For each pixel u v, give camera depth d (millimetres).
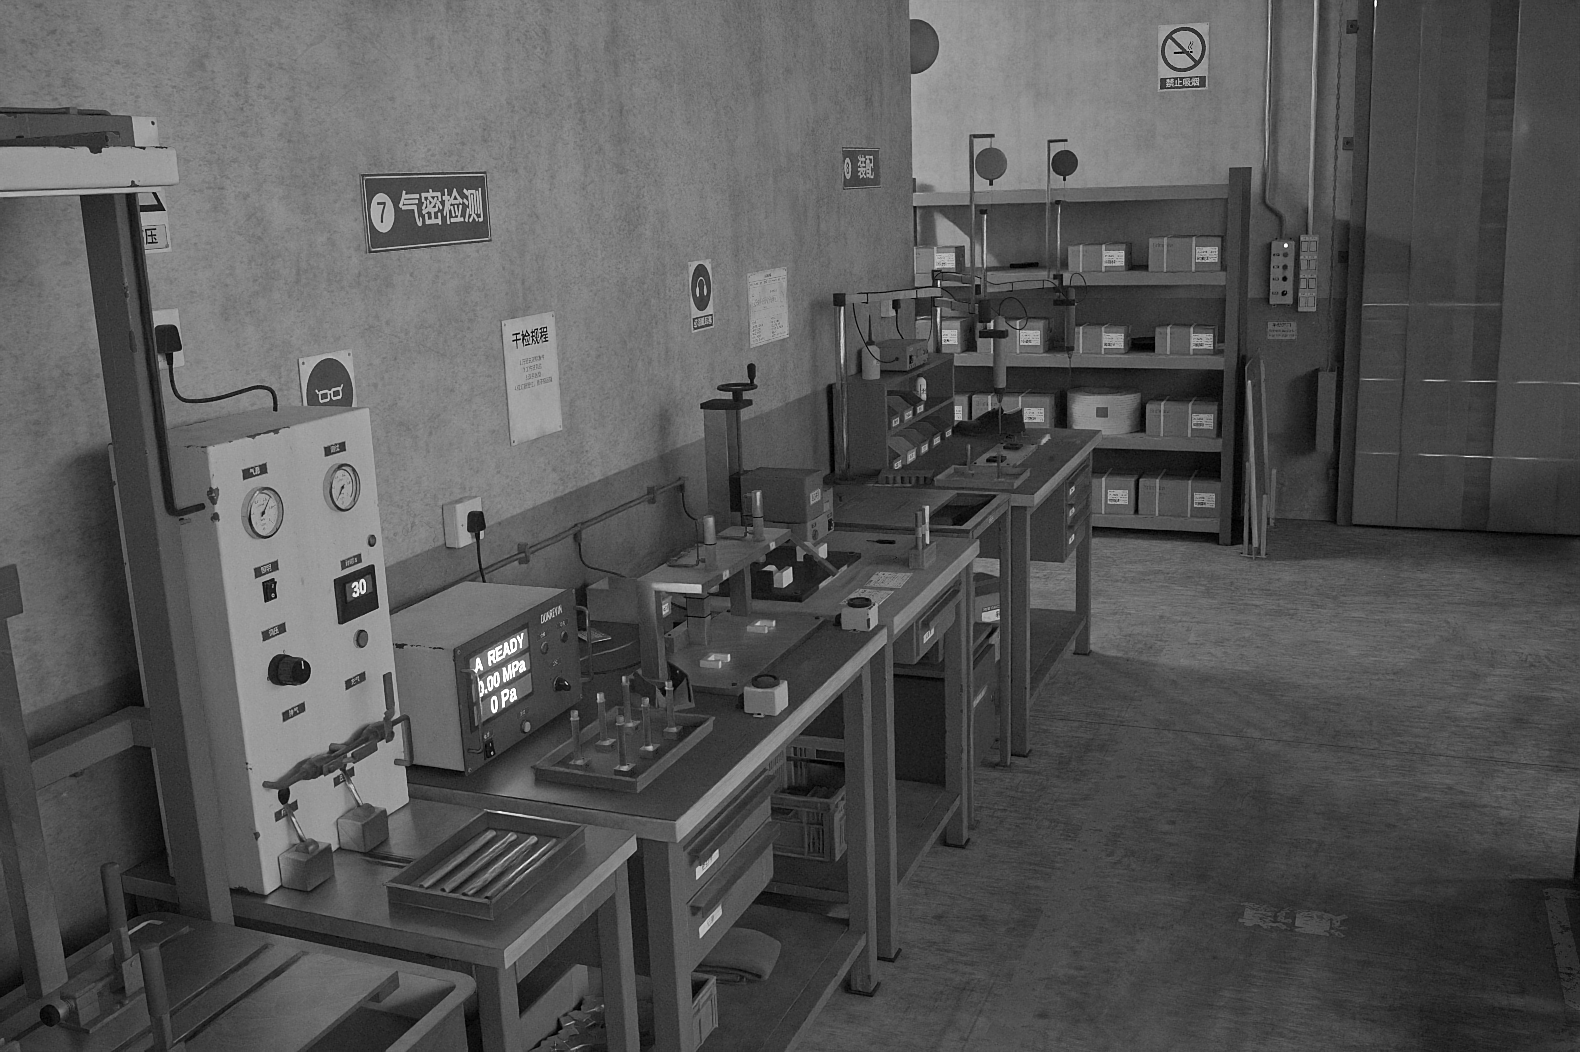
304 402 2455
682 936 2365
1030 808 4284
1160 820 4168
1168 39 7341
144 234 2112
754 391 4247
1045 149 7695
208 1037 1628
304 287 2445
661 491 3683
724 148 3970
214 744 2017
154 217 2128
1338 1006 3200
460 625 2523
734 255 4067
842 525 4112
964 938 3566
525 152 3054
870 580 3548
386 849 2185
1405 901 3644
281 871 2065
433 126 2753
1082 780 4466
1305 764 4512
